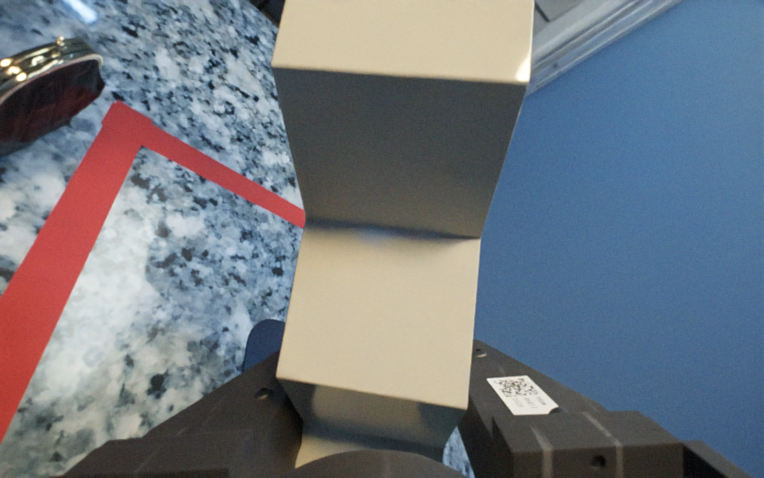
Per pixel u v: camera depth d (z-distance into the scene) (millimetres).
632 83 643
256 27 604
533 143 726
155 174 342
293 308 99
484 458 93
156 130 364
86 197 286
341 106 76
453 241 100
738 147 504
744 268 449
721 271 461
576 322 544
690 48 603
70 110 276
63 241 261
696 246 489
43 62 224
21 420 208
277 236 435
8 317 222
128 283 284
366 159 86
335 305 99
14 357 217
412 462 57
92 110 320
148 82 381
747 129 506
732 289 448
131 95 358
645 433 74
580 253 581
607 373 494
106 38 364
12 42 292
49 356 230
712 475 72
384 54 70
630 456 71
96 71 276
